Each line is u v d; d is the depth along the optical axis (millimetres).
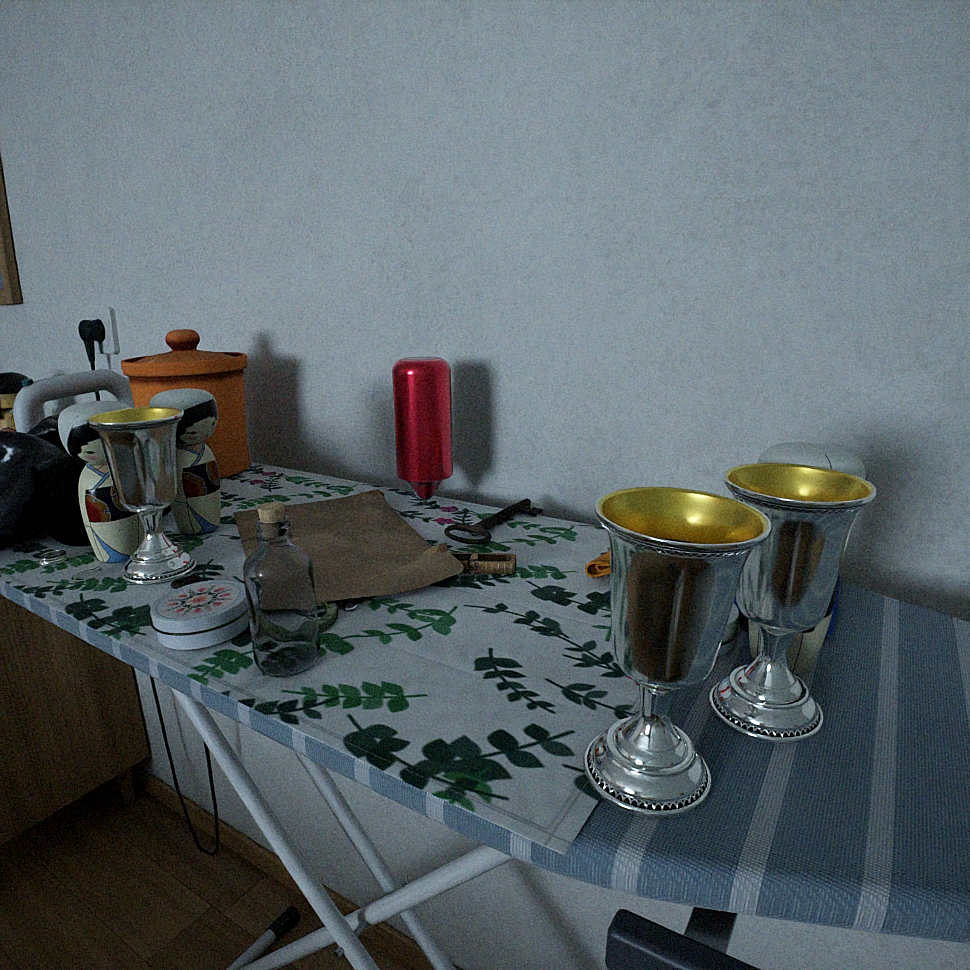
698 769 289
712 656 264
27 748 1186
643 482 657
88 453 508
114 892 1206
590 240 624
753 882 247
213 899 1200
